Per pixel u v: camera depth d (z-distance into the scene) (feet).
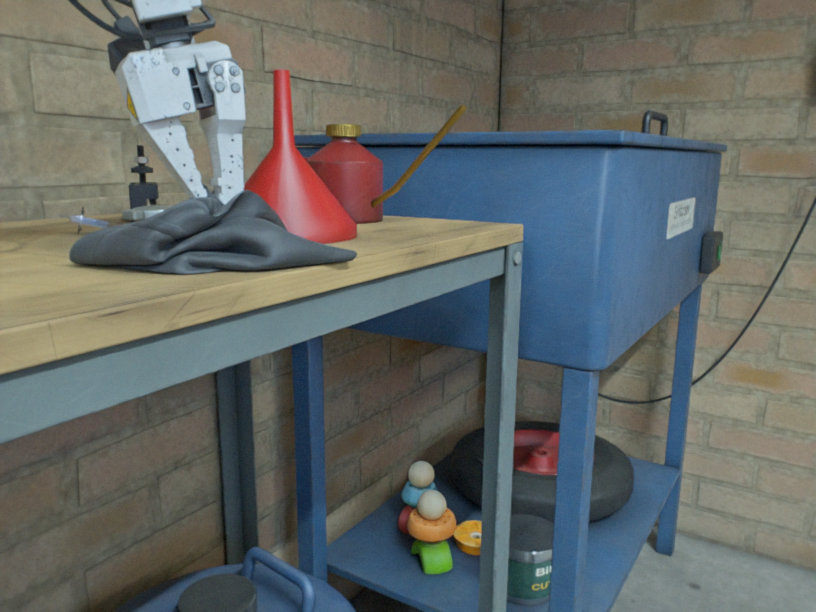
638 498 4.304
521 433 4.704
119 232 1.266
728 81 4.447
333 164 2.174
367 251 1.587
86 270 1.298
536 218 2.480
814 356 4.463
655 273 3.014
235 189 1.435
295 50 3.311
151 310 1.041
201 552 3.200
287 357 3.546
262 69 3.151
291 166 1.764
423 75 4.338
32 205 2.323
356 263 1.482
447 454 5.315
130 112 1.349
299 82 3.373
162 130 1.331
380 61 3.924
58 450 2.511
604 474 4.046
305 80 3.409
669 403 5.037
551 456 4.364
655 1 4.596
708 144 3.696
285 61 3.261
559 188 2.412
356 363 4.094
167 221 1.238
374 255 1.540
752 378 4.695
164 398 2.897
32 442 2.422
